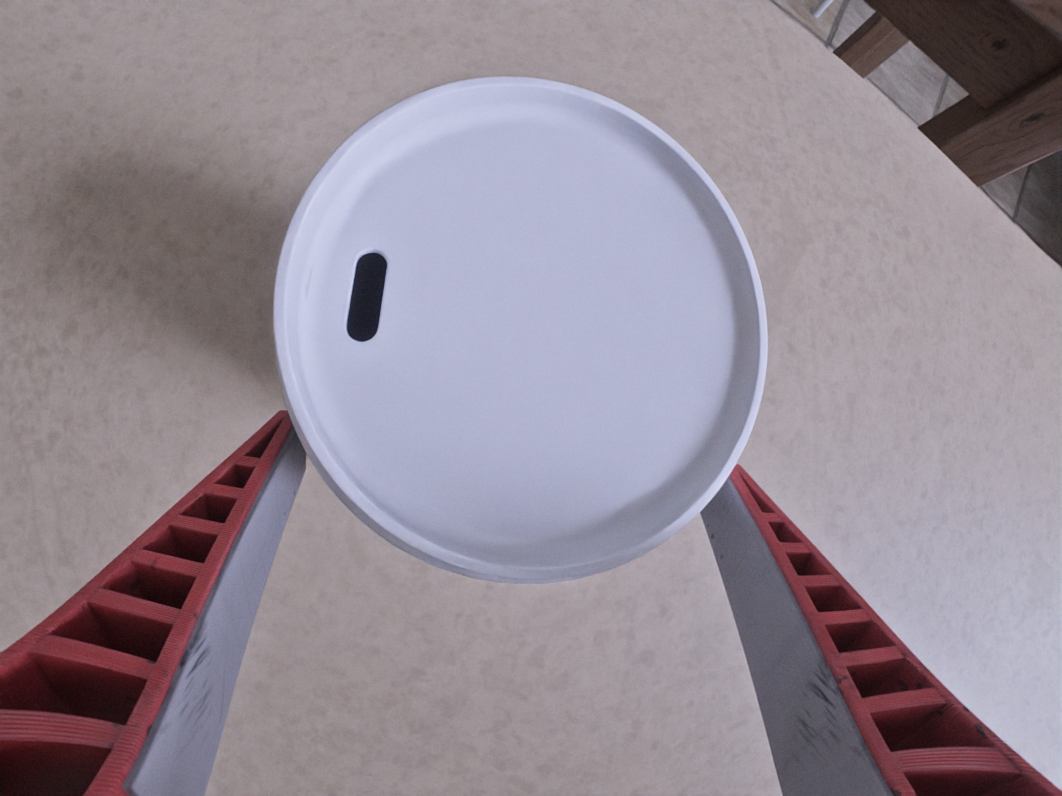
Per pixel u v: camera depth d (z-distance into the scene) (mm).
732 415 104
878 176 273
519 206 101
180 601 69
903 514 258
